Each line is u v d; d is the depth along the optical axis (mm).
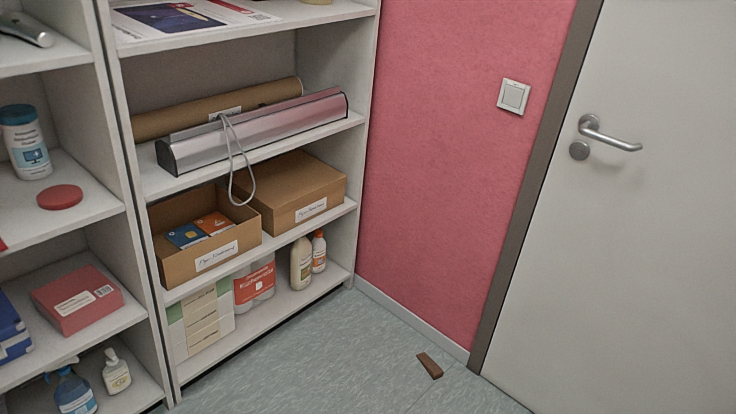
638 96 1159
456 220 1681
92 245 1539
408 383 1816
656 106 1141
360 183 1892
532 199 1442
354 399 1741
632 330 1382
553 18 1233
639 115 1173
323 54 1770
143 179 1284
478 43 1393
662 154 1169
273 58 1800
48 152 1352
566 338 1542
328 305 2104
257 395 1719
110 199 1198
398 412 1714
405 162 1744
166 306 1430
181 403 1669
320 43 1760
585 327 1481
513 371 1743
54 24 1076
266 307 1929
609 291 1387
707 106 1075
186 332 1643
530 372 1692
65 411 1417
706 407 1318
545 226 1450
